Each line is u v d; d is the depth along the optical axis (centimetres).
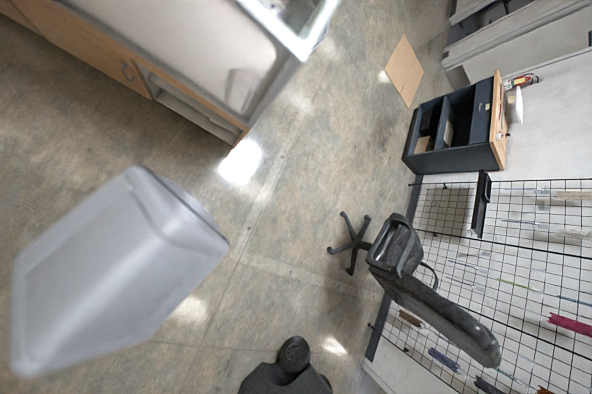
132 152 92.0
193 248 39.1
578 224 109.4
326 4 37.7
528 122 157.0
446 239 175.6
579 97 131.2
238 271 120.3
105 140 86.2
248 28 34.8
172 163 101.3
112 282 27.4
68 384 76.9
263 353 129.2
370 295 189.4
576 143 124.4
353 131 174.7
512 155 158.4
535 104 157.1
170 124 100.5
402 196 218.4
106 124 86.2
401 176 217.1
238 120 70.6
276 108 133.6
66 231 34.1
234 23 34.9
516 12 205.3
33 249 32.9
